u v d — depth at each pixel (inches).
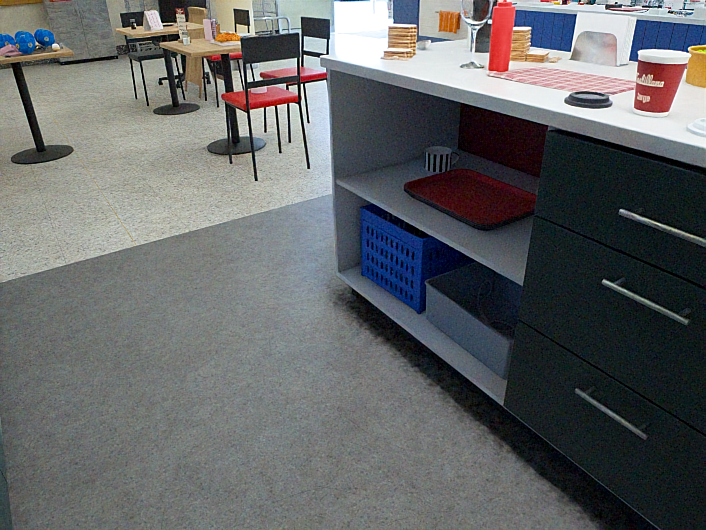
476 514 51.37
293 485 54.80
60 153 154.72
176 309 83.53
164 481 55.44
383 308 74.45
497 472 55.60
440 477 55.26
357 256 84.04
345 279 81.68
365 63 61.65
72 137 171.94
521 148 75.63
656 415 41.30
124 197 125.00
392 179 75.07
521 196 67.12
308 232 106.38
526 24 178.15
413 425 61.63
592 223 41.30
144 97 222.68
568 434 50.09
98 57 318.50
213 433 61.15
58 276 93.31
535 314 49.28
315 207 117.15
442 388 66.87
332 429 61.37
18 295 88.06
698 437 38.73
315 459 57.66
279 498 53.46
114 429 61.87
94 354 74.10
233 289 88.35
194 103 209.79
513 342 57.77
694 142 33.39
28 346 75.91
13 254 101.04
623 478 45.91
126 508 52.63
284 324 79.49
